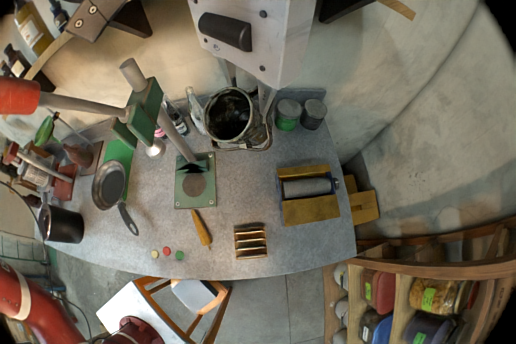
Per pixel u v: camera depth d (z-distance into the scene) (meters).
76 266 1.053
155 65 0.388
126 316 0.328
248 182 0.524
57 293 0.725
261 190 0.514
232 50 0.142
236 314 1.022
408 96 0.528
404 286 0.337
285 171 0.475
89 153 0.529
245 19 0.097
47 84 0.228
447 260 0.317
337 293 0.971
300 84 0.534
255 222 0.481
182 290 0.887
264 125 0.261
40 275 0.719
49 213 0.288
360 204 0.905
